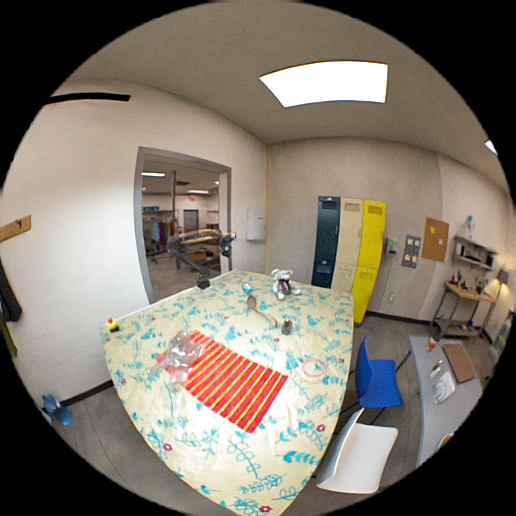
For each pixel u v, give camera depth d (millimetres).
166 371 469
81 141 313
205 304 1051
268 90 896
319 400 368
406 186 1288
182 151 1149
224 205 1890
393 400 397
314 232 2334
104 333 548
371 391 560
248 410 352
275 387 451
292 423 292
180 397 365
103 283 784
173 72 435
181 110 922
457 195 657
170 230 5220
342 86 590
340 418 651
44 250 291
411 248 1444
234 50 323
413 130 665
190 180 4676
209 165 1469
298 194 2317
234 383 468
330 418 281
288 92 883
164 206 6312
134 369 418
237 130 1667
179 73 475
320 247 1908
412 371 767
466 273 732
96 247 710
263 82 756
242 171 1976
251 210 2191
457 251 819
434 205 1048
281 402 384
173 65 346
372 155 1455
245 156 1952
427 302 1344
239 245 2239
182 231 7532
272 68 558
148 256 5822
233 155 1749
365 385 485
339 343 654
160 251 6205
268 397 407
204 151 1364
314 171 2059
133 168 817
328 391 399
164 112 795
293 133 1839
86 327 610
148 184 4141
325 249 1876
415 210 1298
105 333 552
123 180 781
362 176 1666
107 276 814
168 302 1027
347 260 1737
